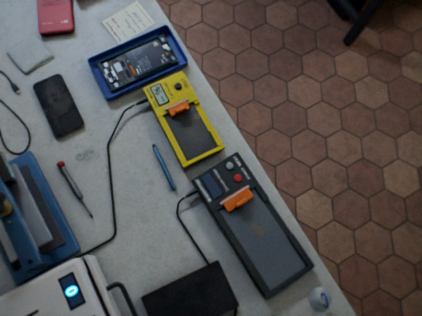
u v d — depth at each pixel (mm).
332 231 1675
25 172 798
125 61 893
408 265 1642
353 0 1826
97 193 814
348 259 1644
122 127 856
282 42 1930
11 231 685
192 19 1956
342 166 1760
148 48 899
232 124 864
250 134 1793
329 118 1821
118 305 754
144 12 938
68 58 900
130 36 919
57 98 863
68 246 761
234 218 785
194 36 1929
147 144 846
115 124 858
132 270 772
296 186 1727
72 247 761
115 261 776
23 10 934
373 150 1782
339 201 1712
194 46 1913
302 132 1799
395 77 1889
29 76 885
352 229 1680
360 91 1864
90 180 821
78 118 850
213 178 802
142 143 847
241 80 1867
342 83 1874
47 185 795
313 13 1981
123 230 794
